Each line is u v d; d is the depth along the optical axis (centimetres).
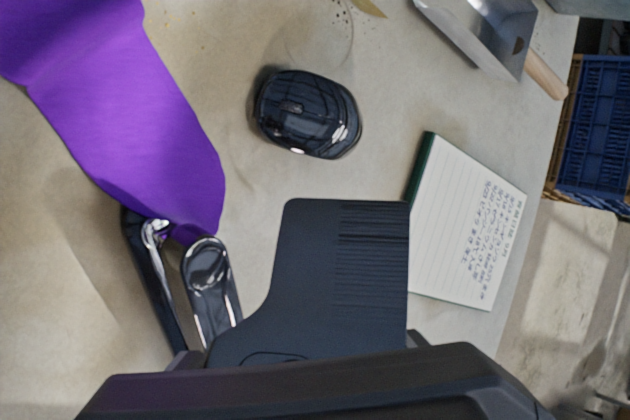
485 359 12.0
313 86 39.9
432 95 52.9
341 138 41.0
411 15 49.4
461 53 55.1
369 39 46.4
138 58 33.6
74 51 29.0
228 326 33.5
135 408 10.9
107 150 33.2
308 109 39.7
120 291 35.4
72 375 33.8
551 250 255.5
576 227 272.0
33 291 31.5
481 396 10.8
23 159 30.1
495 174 60.2
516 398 10.9
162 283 36.0
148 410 10.8
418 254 53.2
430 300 58.0
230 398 11.2
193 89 36.7
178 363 17.4
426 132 52.9
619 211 197.3
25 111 29.8
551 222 250.4
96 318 34.5
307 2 41.6
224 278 31.8
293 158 43.1
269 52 40.2
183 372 12.8
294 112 40.8
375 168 49.2
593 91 185.9
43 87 29.8
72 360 33.7
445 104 54.4
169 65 35.3
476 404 10.4
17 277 30.8
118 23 30.3
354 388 11.2
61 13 28.8
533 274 246.6
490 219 61.0
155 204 34.5
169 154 36.1
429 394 10.8
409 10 49.1
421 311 57.3
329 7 43.1
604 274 314.8
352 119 41.4
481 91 58.3
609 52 225.3
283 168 42.7
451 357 12.2
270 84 39.1
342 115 40.7
